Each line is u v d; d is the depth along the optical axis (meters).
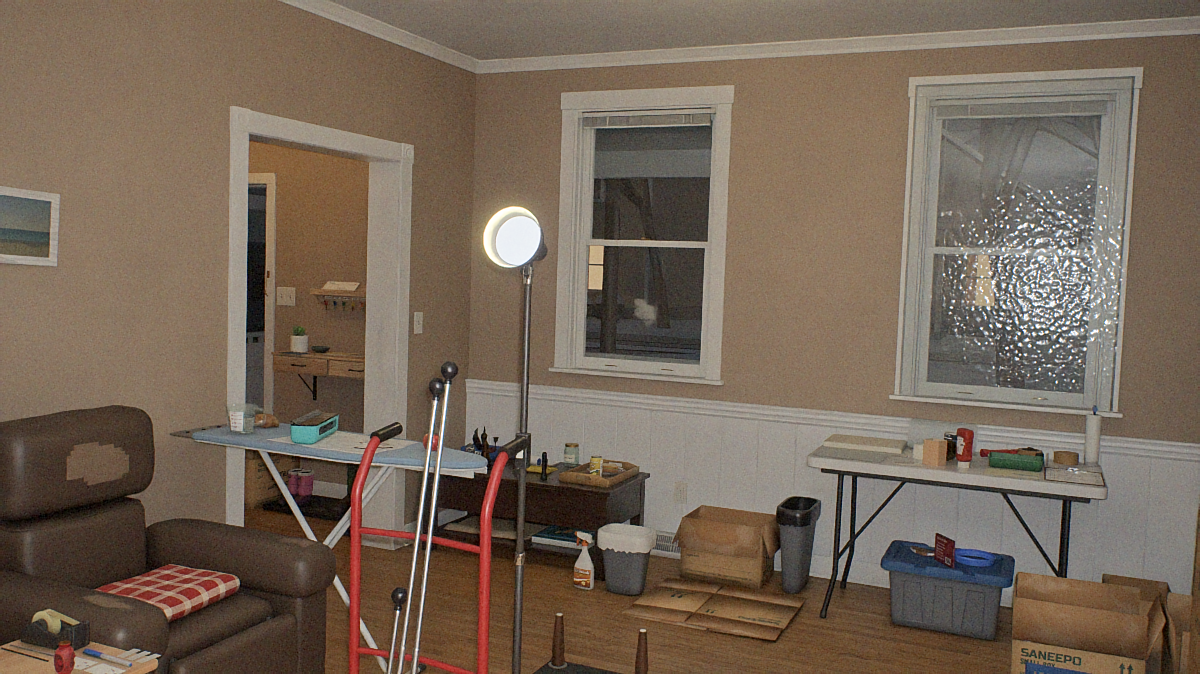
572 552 5.105
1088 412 4.615
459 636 4.176
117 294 3.718
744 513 5.258
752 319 5.294
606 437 5.656
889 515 5.036
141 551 3.377
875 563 5.072
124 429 3.276
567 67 5.660
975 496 4.866
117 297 3.719
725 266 5.342
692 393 5.448
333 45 4.741
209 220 4.104
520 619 2.578
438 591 4.740
